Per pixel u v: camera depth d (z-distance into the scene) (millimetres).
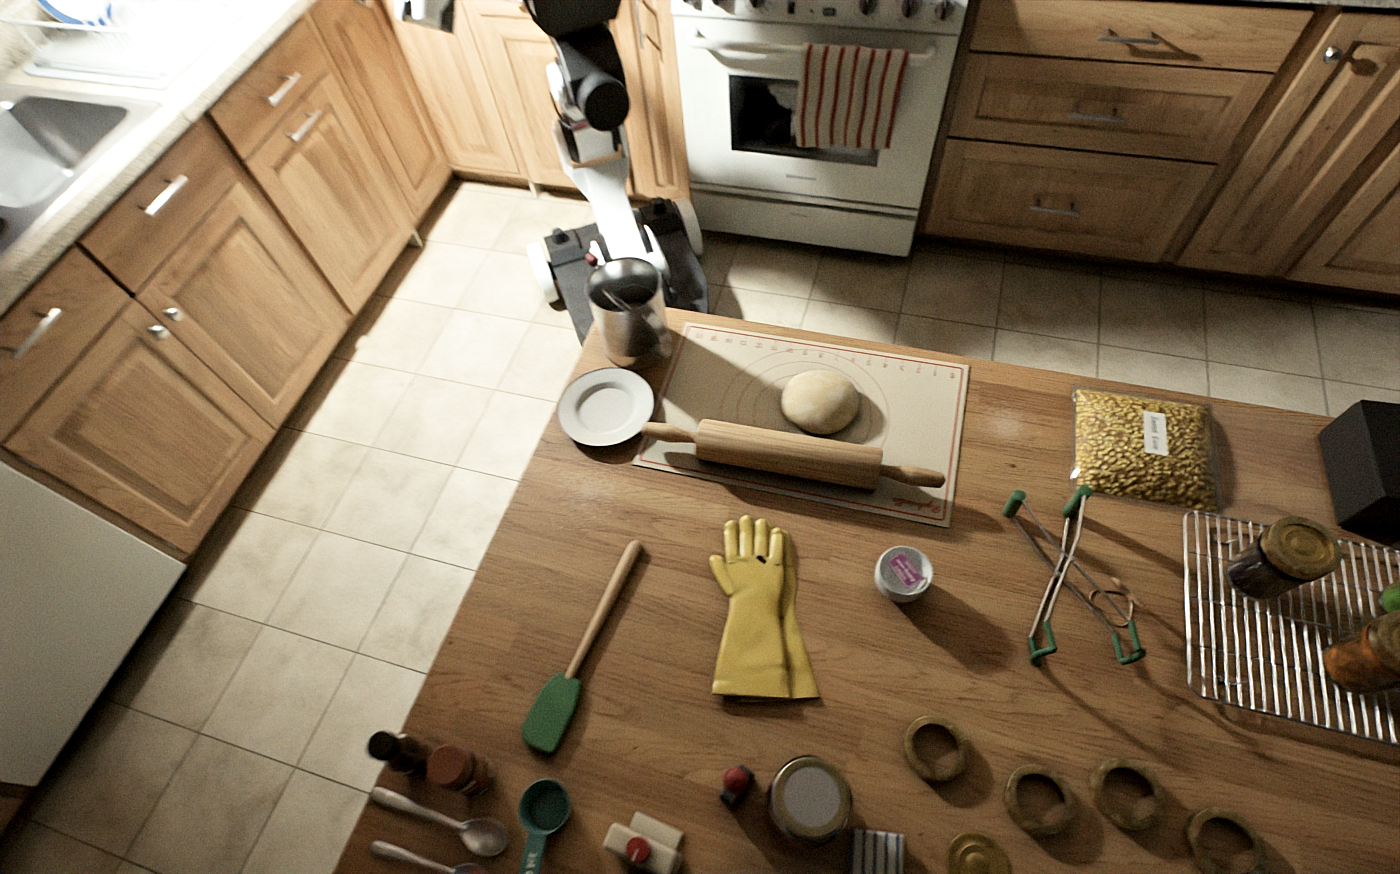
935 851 783
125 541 1786
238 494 2224
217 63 1767
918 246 2500
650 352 1136
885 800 812
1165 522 950
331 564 2070
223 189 1859
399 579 2026
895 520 985
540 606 967
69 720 1746
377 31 2277
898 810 806
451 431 2274
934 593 929
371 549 2083
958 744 835
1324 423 1003
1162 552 930
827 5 1801
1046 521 965
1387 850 748
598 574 984
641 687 901
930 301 2369
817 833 688
